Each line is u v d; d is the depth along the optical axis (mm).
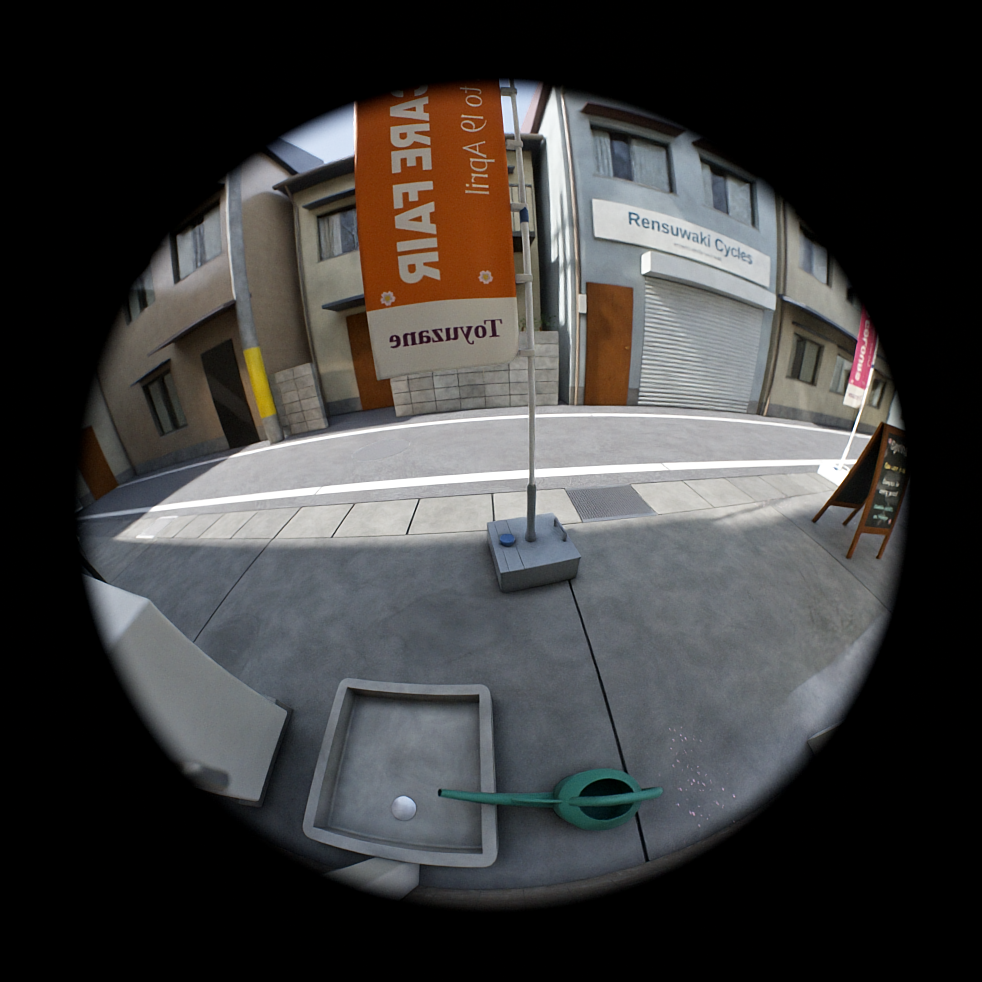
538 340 3598
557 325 4122
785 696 447
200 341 2914
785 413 4081
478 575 1142
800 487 1538
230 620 852
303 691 650
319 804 317
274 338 3620
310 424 4059
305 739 512
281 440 3825
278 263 3192
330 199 2759
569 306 3382
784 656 560
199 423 3729
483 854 262
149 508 1993
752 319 3124
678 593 933
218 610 888
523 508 1586
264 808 297
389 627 913
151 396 3303
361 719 573
